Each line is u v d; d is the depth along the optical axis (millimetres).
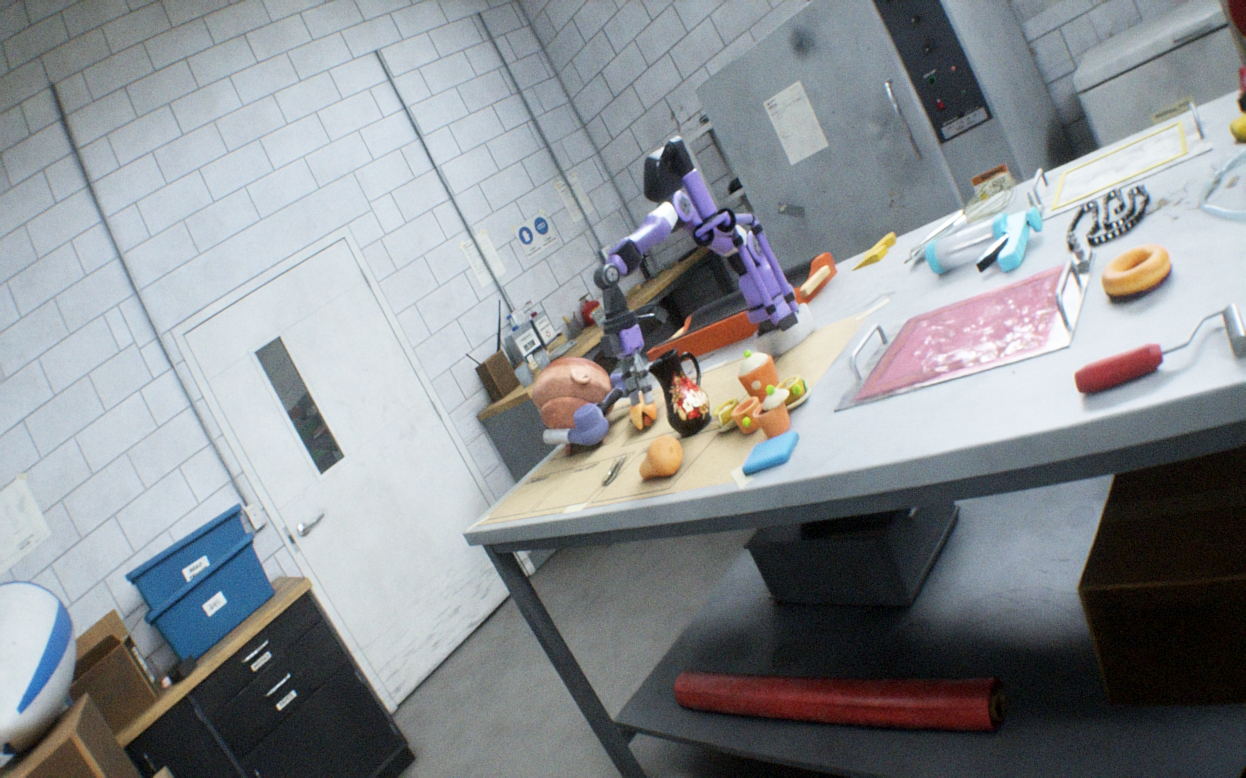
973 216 1497
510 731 2864
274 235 3831
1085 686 1164
